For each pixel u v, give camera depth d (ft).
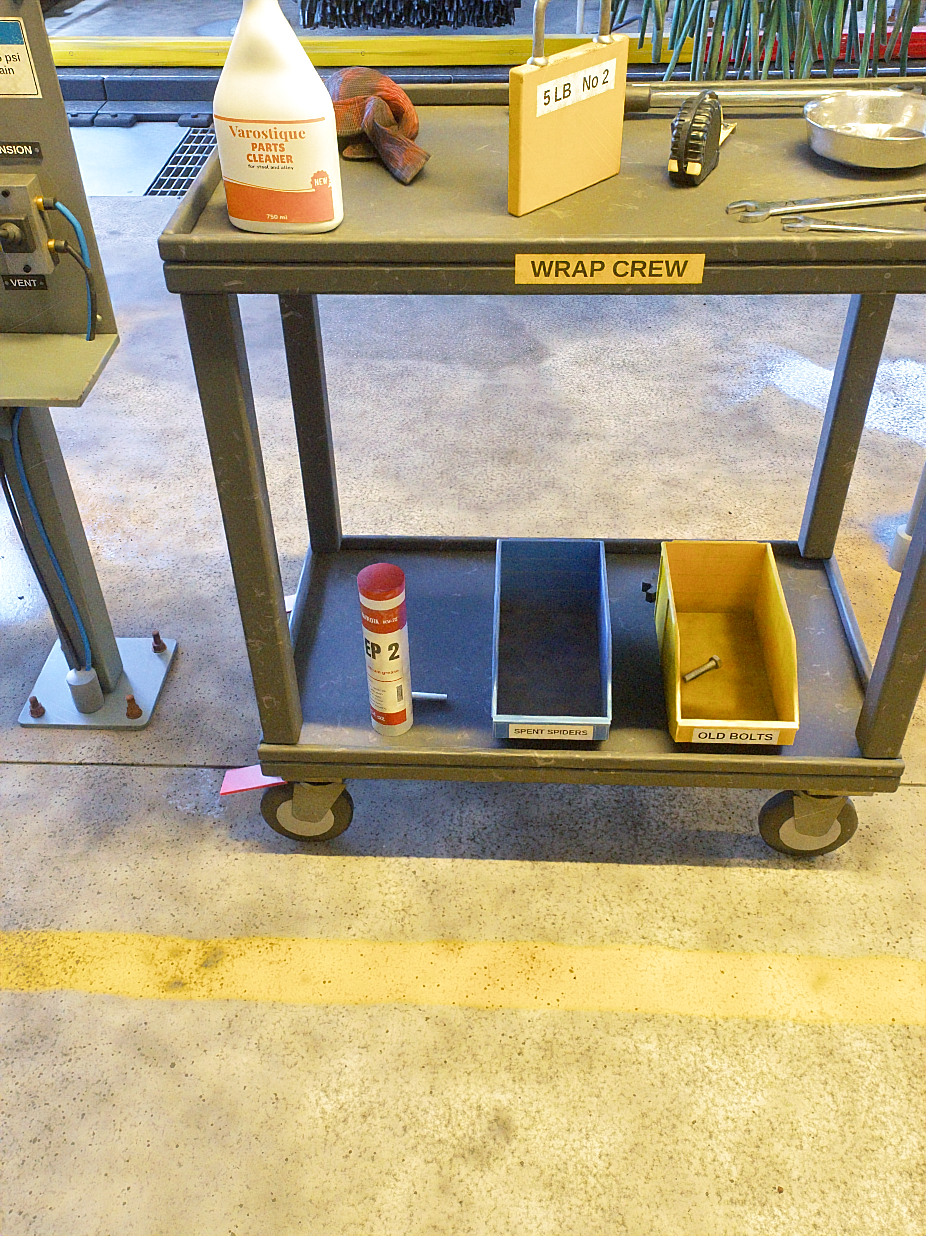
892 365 8.382
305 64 3.166
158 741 5.636
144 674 5.962
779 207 3.442
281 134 3.224
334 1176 4.020
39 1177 4.046
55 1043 4.427
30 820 5.272
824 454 5.091
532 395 8.171
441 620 5.284
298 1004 4.526
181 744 5.617
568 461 7.499
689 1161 4.035
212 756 5.551
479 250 3.206
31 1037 4.449
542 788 5.350
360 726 4.772
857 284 3.216
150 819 5.260
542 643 5.122
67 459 7.639
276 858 5.073
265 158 3.272
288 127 3.211
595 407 8.023
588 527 6.932
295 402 5.042
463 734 4.724
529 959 4.657
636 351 8.644
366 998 4.539
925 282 3.204
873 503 7.058
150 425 7.957
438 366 8.532
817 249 3.158
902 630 4.052
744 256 3.180
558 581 5.183
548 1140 4.098
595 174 3.655
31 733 5.698
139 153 12.258
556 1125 4.139
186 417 8.032
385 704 4.606
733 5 6.121
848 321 4.759
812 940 4.701
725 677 4.929
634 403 8.054
